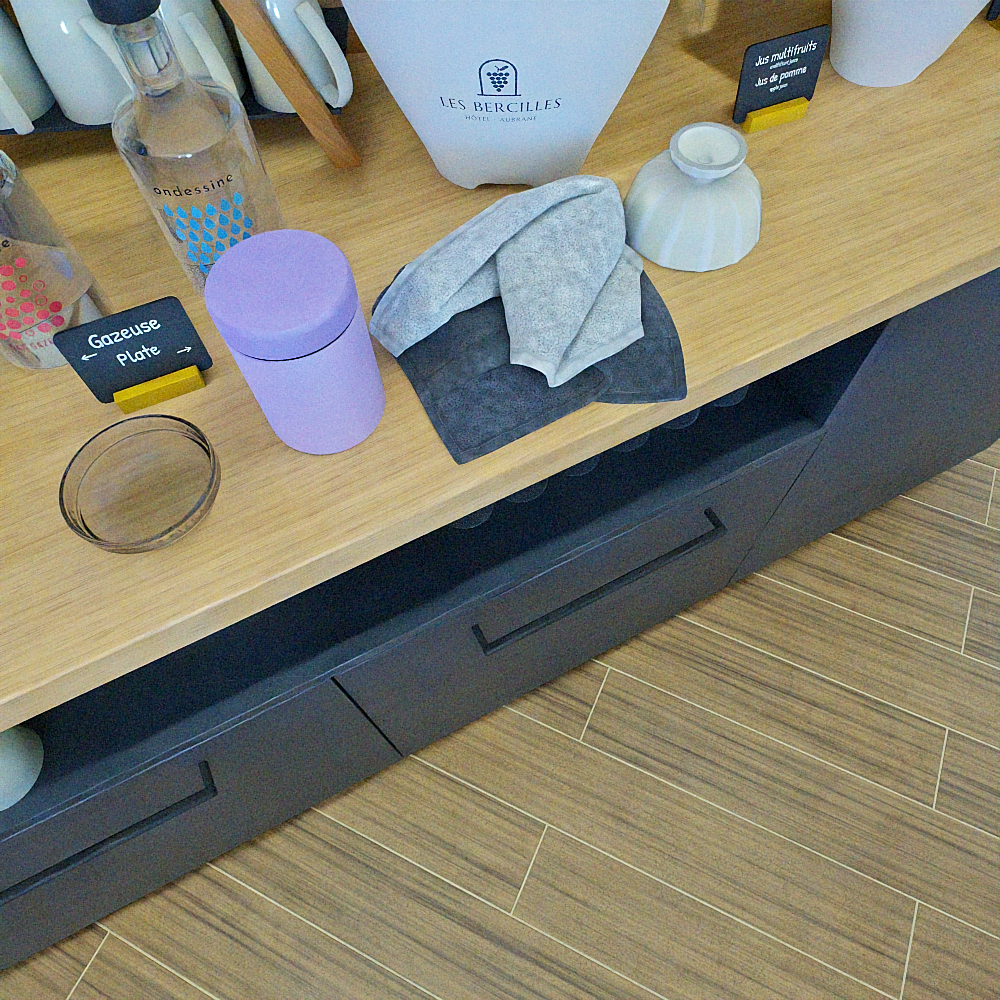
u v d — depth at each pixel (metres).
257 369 0.450
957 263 0.617
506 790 1.283
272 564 0.498
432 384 0.560
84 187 0.696
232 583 0.492
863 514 1.526
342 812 1.273
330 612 0.763
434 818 1.264
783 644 1.396
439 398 0.552
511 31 0.503
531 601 0.861
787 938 1.164
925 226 0.639
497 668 1.029
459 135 0.607
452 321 0.578
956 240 0.630
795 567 1.473
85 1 0.598
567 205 0.592
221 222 0.534
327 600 0.770
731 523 1.002
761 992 1.130
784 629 1.411
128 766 0.694
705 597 1.315
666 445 0.853
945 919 1.171
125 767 0.693
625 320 0.556
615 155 0.697
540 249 0.567
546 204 0.573
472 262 0.560
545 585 0.838
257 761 0.853
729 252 0.608
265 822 1.104
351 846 1.246
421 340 0.581
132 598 0.489
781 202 0.659
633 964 1.153
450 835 1.250
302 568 0.501
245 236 0.553
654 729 1.326
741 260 0.625
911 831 1.234
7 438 0.555
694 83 0.749
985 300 0.775
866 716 1.327
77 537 0.512
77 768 0.694
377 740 1.032
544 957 1.160
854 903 1.185
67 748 0.703
